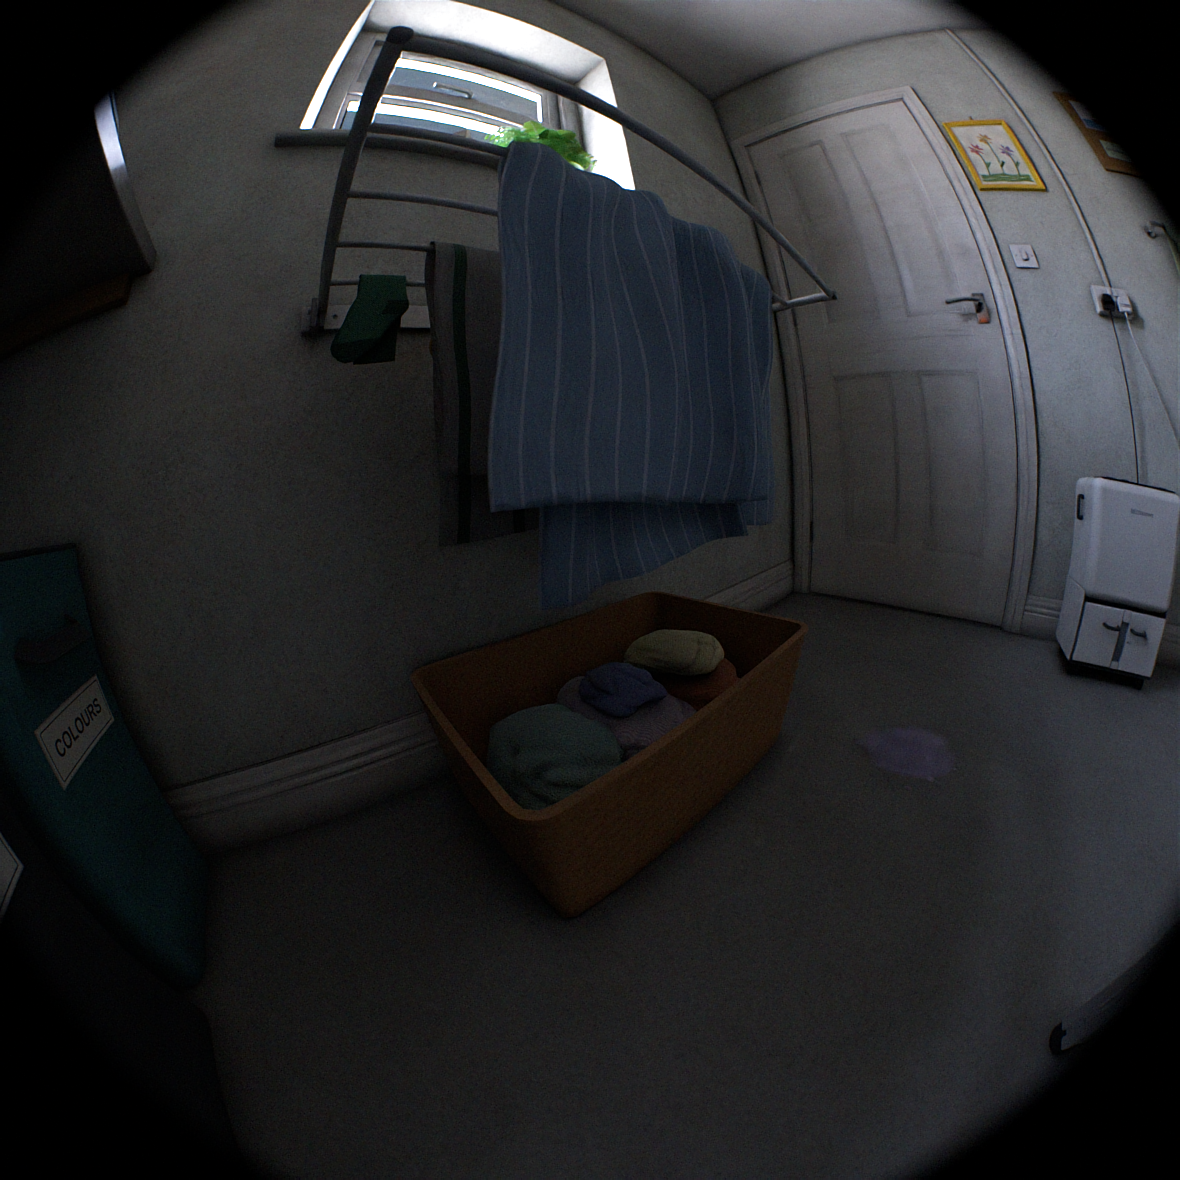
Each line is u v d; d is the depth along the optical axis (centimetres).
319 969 20.8
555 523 27.6
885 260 73.0
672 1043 16.9
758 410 33.9
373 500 47.5
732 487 36.0
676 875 37.2
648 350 25.6
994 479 70.6
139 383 21.4
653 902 33.9
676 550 38.8
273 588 39.9
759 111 69.4
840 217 76.7
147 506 26.2
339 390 41.3
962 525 83.0
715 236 28.2
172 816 25.2
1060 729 32.7
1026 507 62.5
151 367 22.1
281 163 21.7
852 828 37.2
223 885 26.3
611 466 24.8
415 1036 16.4
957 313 62.6
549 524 27.5
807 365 111.0
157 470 26.4
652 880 37.0
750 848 39.1
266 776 38.9
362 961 23.7
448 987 22.9
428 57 31.5
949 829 29.9
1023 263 34.8
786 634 56.1
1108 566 32.2
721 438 35.5
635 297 24.6
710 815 46.1
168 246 16.2
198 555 32.3
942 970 13.4
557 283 21.0
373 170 32.1
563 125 64.4
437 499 53.5
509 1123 8.8
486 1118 9.0
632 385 25.5
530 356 21.4
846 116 47.7
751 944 26.1
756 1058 13.4
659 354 25.8
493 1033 18.3
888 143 44.9
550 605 29.8
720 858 38.6
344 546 45.8
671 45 46.7
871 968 18.2
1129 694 24.7
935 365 75.6
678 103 68.1
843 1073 8.5
